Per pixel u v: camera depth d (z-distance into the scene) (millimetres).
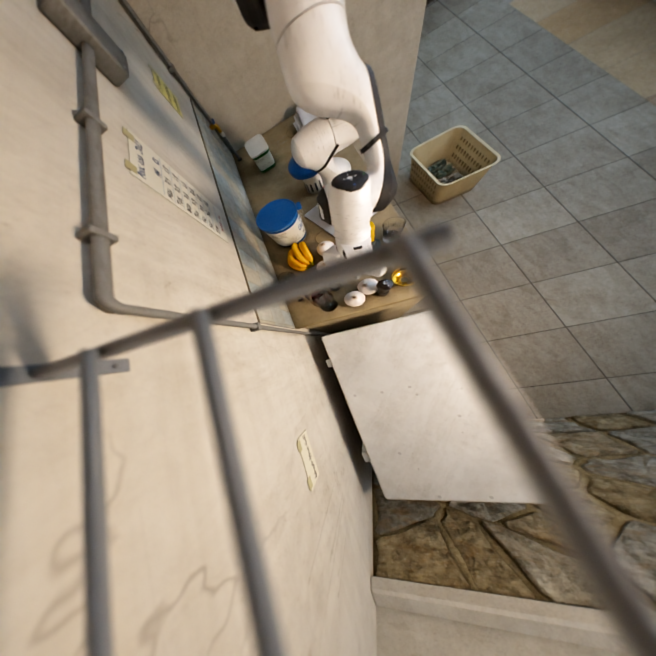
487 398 54
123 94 475
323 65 270
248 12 289
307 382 757
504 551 569
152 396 254
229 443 82
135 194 375
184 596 203
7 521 138
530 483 50
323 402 824
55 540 152
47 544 148
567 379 1175
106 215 274
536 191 1368
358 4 786
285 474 421
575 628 401
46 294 205
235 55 847
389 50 930
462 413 665
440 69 1748
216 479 283
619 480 707
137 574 181
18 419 159
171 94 746
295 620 301
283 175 1041
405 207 1670
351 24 831
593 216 1245
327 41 255
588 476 748
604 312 1164
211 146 902
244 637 234
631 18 1330
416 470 686
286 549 341
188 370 317
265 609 67
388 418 740
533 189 1376
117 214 321
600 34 1377
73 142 305
